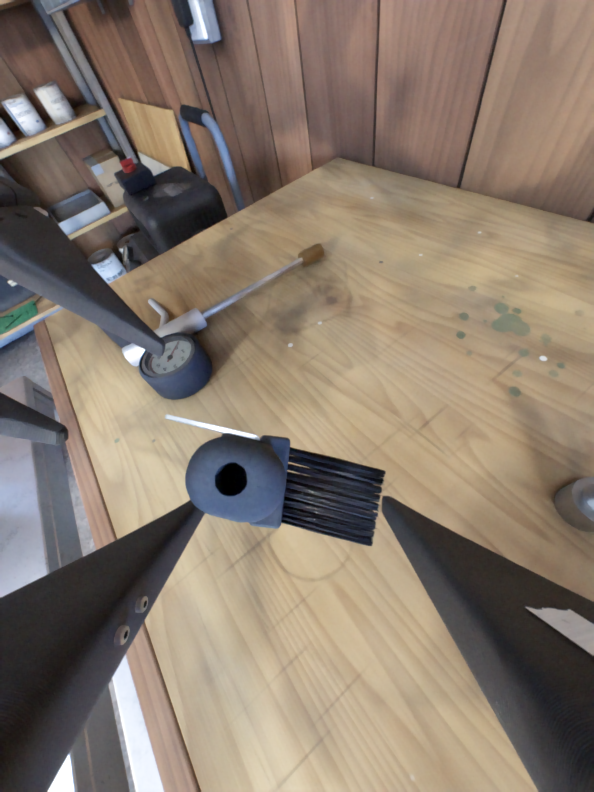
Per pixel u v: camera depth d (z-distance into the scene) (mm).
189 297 414
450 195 432
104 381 353
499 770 147
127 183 734
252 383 309
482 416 245
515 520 202
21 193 147
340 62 469
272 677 181
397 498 223
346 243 415
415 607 186
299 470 128
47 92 1345
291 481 128
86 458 296
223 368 329
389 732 160
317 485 128
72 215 1764
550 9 283
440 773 149
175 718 180
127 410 321
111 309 135
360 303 344
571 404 237
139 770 635
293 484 127
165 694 186
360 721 164
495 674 55
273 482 86
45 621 57
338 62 472
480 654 59
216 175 1041
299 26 487
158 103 1067
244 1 541
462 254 358
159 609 212
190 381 300
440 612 75
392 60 412
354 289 359
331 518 128
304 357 315
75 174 1776
